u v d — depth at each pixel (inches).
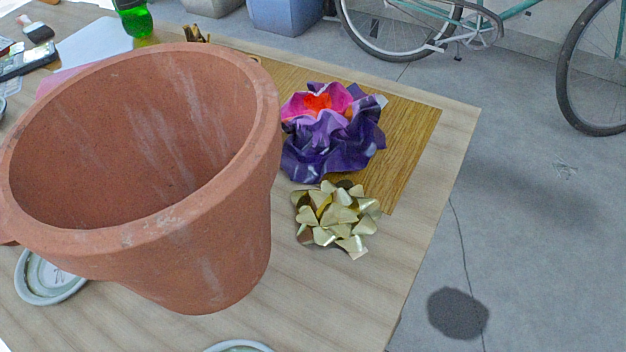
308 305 12.94
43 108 9.60
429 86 68.10
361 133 17.72
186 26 21.15
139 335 12.34
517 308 40.20
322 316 12.66
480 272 43.47
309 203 15.53
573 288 41.19
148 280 8.86
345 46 78.52
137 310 12.96
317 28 84.38
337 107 19.09
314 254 14.28
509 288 41.87
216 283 10.59
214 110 12.38
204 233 7.48
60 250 6.52
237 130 12.34
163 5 98.53
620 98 64.64
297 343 12.07
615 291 40.40
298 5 75.23
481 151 56.65
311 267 13.92
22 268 13.32
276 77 22.04
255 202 8.50
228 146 13.30
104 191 12.05
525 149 56.59
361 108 17.28
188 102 12.40
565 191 50.78
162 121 12.77
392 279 13.45
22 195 8.02
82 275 7.47
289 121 18.21
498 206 49.69
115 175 12.45
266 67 22.81
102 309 12.99
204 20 90.28
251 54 23.93
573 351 36.43
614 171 52.79
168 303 11.09
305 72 22.26
